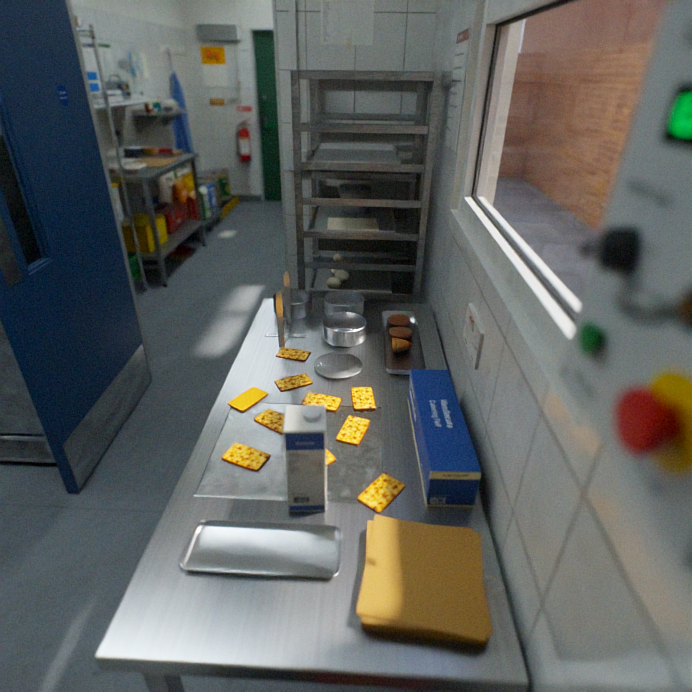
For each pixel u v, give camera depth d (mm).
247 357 1338
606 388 349
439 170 1642
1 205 1568
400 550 772
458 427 946
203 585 745
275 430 1062
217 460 983
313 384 1227
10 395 1986
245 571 766
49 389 1842
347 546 810
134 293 2656
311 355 1352
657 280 294
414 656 659
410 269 1813
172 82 5273
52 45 1815
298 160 1612
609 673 458
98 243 2177
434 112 1520
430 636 677
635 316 232
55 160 1849
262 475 949
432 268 1724
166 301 3785
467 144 1297
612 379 342
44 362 1808
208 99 6052
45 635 1549
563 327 649
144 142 4766
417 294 1836
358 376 1262
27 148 1688
